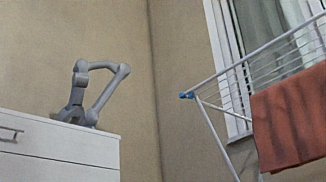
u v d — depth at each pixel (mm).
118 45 2390
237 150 1773
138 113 2245
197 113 2063
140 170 2057
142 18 2714
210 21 2261
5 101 1669
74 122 1669
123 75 1749
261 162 1283
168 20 2549
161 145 2233
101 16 2397
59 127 1305
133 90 2304
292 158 1196
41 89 1832
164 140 2224
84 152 1333
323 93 1181
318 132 1148
